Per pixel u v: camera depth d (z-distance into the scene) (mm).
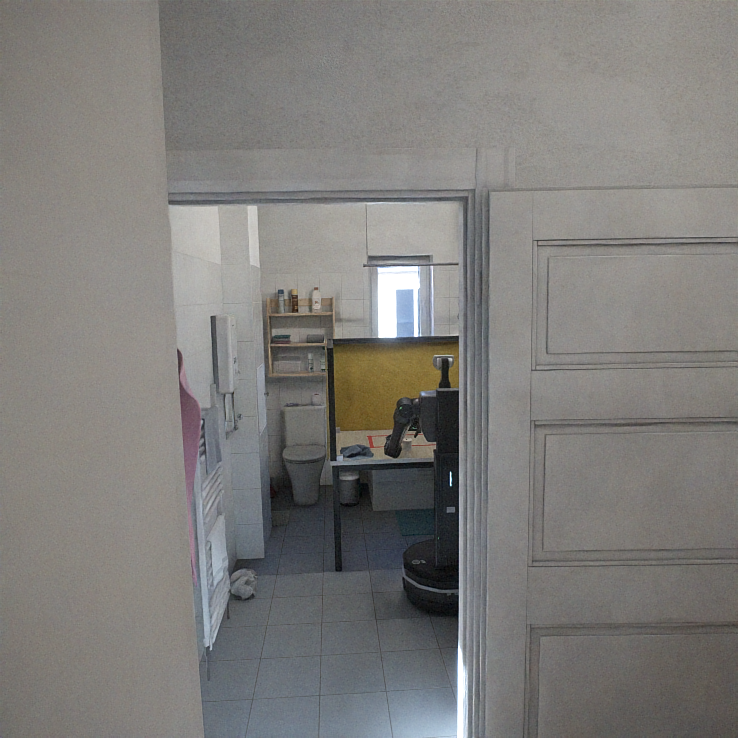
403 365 4476
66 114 111
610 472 1655
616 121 1635
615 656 1726
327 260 5302
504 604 1709
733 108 1653
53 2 106
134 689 139
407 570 3332
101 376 126
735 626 1706
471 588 1783
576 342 1612
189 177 1566
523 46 1593
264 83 1560
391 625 3148
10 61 91
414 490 4855
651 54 1618
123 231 142
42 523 98
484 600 1738
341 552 3776
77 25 117
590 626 1713
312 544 4217
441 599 3184
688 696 1735
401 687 2638
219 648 2963
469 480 1739
